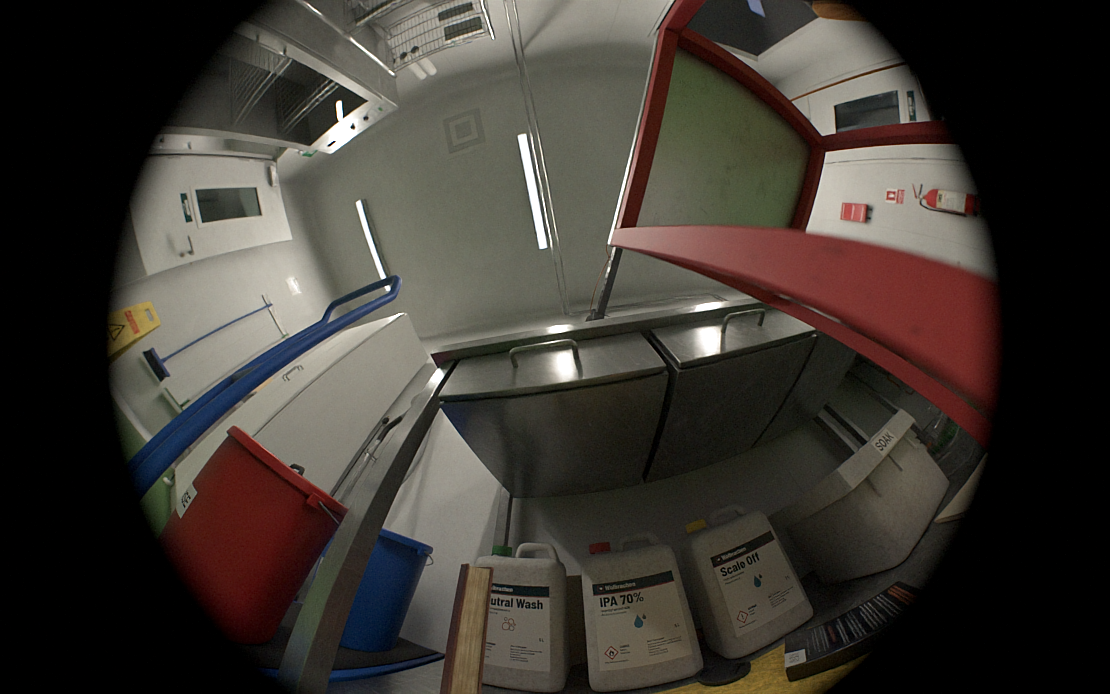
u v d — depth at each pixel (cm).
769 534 19.9
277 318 122.0
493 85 117.1
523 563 27.9
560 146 153.3
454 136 140.6
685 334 40.8
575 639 19.9
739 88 14.1
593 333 46.4
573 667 14.0
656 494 59.5
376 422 107.2
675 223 27.3
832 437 43.6
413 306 231.3
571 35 72.9
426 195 169.3
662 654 10.2
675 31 9.8
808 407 46.9
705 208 25.7
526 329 209.5
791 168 19.4
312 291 167.6
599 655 12.1
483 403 36.4
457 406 37.0
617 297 232.5
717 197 24.6
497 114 133.9
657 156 22.3
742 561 18.4
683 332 41.7
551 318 224.1
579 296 231.7
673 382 36.1
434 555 47.2
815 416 52.3
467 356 48.9
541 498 66.7
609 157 158.1
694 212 26.2
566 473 51.3
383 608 17.8
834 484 15.4
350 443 83.8
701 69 13.8
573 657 16.3
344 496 56.7
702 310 43.8
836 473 15.6
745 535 22.0
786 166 19.5
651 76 15.5
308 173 121.9
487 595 13.0
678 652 9.8
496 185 170.8
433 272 211.8
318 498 18.0
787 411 45.6
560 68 109.7
